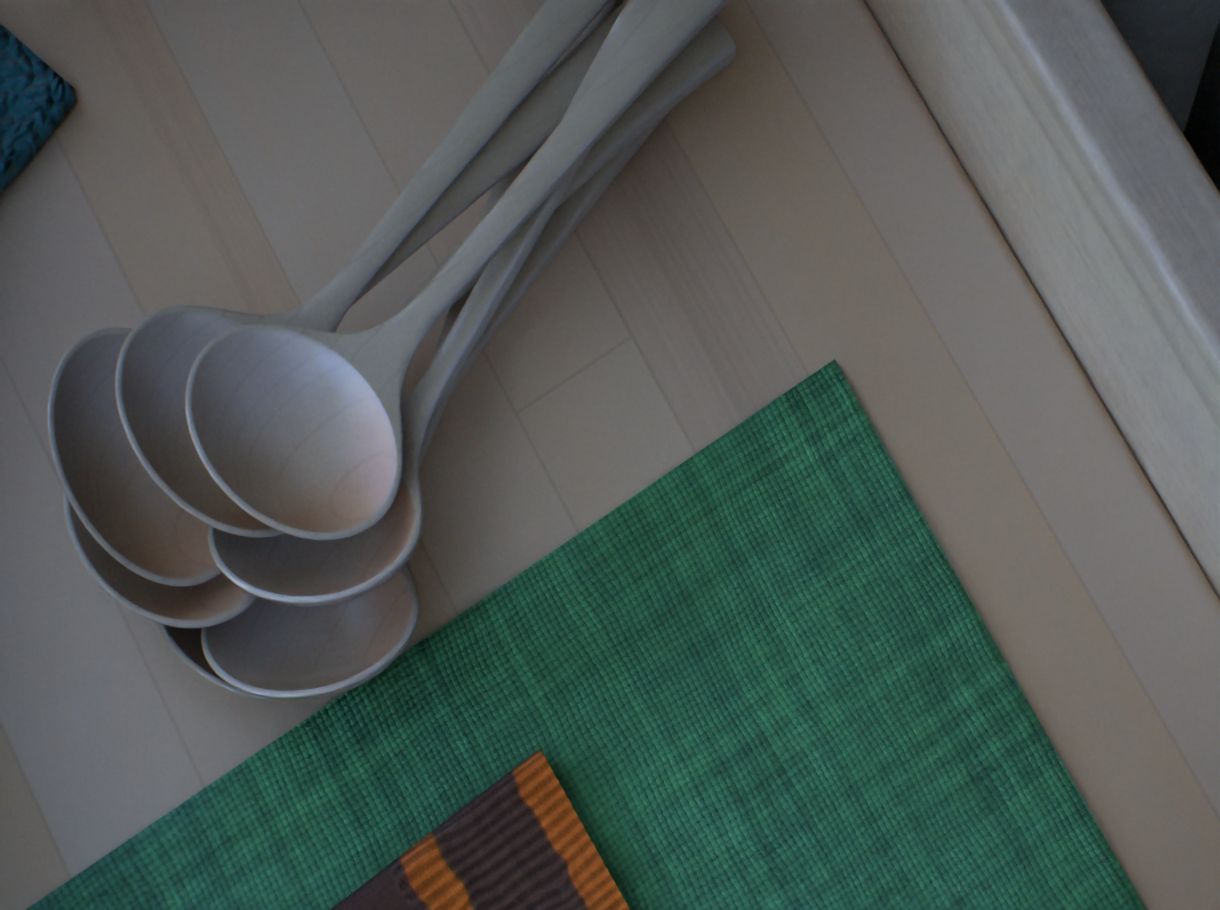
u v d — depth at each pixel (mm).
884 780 563
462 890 543
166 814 547
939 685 571
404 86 610
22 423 575
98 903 540
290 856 547
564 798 551
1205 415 561
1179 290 552
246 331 546
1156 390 576
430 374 560
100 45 607
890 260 606
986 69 588
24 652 558
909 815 561
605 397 589
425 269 595
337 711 558
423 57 613
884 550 580
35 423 575
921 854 558
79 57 605
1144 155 561
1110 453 595
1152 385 577
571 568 572
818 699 567
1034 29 569
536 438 584
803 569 577
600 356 592
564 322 594
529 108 586
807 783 561
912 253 607
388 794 553
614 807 556
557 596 570
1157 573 586
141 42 608
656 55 577
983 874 558
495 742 558
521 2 620
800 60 621
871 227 608
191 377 536
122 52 607
